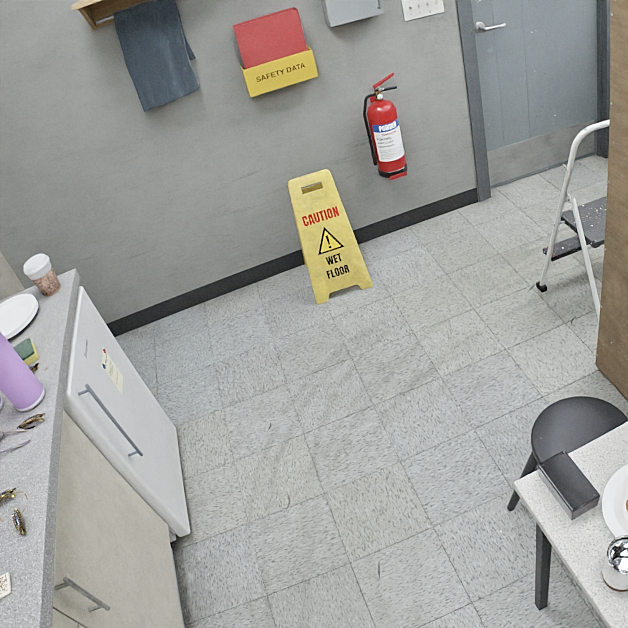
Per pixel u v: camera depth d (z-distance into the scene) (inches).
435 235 124.72
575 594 63.17
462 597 65.07
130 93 88.72
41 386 50.72
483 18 110.53
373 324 105.52
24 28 75.06
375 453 83.62
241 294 118.18
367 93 107.30
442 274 114.01
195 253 111.09
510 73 120.39
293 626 64.18
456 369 94.36
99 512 52.62
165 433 82.47
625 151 62.19
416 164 120.76
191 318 114.33
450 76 112.13
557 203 128.13
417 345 99.85
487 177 129.83
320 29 96.52
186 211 105.39
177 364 104.10
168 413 94.66
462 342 98.92
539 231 120.76
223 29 89.55
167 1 79.76
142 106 87.51
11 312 62.32
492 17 111.13
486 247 118.89
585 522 41.44
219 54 91.72
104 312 109.13
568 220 91.15
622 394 83.94
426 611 64.21
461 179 127.58
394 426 87.05
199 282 115.07
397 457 82.59
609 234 72.00
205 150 100.41
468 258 116.85
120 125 90.95
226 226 110.78
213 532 75.76
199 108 95.59
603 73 127.61
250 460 85.15
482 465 79.61
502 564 67.75
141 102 87.19
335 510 76.87
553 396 87.23
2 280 89.92
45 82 81.07
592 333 96.17
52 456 45.12
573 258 112.30
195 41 88.68
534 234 120.17
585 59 125.65
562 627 60.27
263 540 74.18
